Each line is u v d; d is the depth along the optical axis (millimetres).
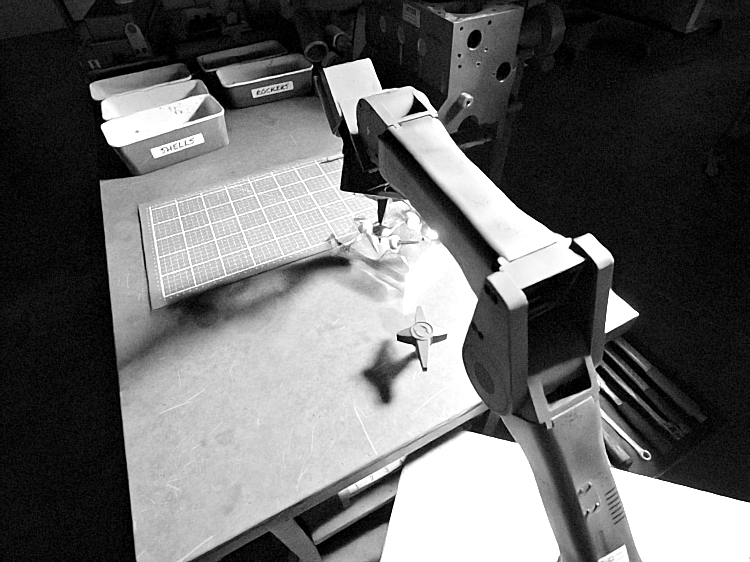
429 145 348
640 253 1868
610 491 314
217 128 935
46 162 2556
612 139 2517
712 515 507
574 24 3213
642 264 1823
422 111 385
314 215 795
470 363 326
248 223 786
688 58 3286
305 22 1099
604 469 313
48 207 2245
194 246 748
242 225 782
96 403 1464
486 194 313
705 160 2338
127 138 942
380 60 1214
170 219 802
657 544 489
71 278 1880
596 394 307
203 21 1566
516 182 2256
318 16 3322
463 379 557
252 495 469
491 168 1553
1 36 4147
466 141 2556
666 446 978
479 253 284
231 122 1061
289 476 481
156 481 482
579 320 319
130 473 489
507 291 252
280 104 1120
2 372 1561
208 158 949
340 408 535
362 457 493
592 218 2038
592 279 291
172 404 546
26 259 1975
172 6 4625
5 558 1157
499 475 546
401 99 384
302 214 798
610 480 315
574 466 304
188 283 687
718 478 1235
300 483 476
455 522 511
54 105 3093
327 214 796
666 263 1822
